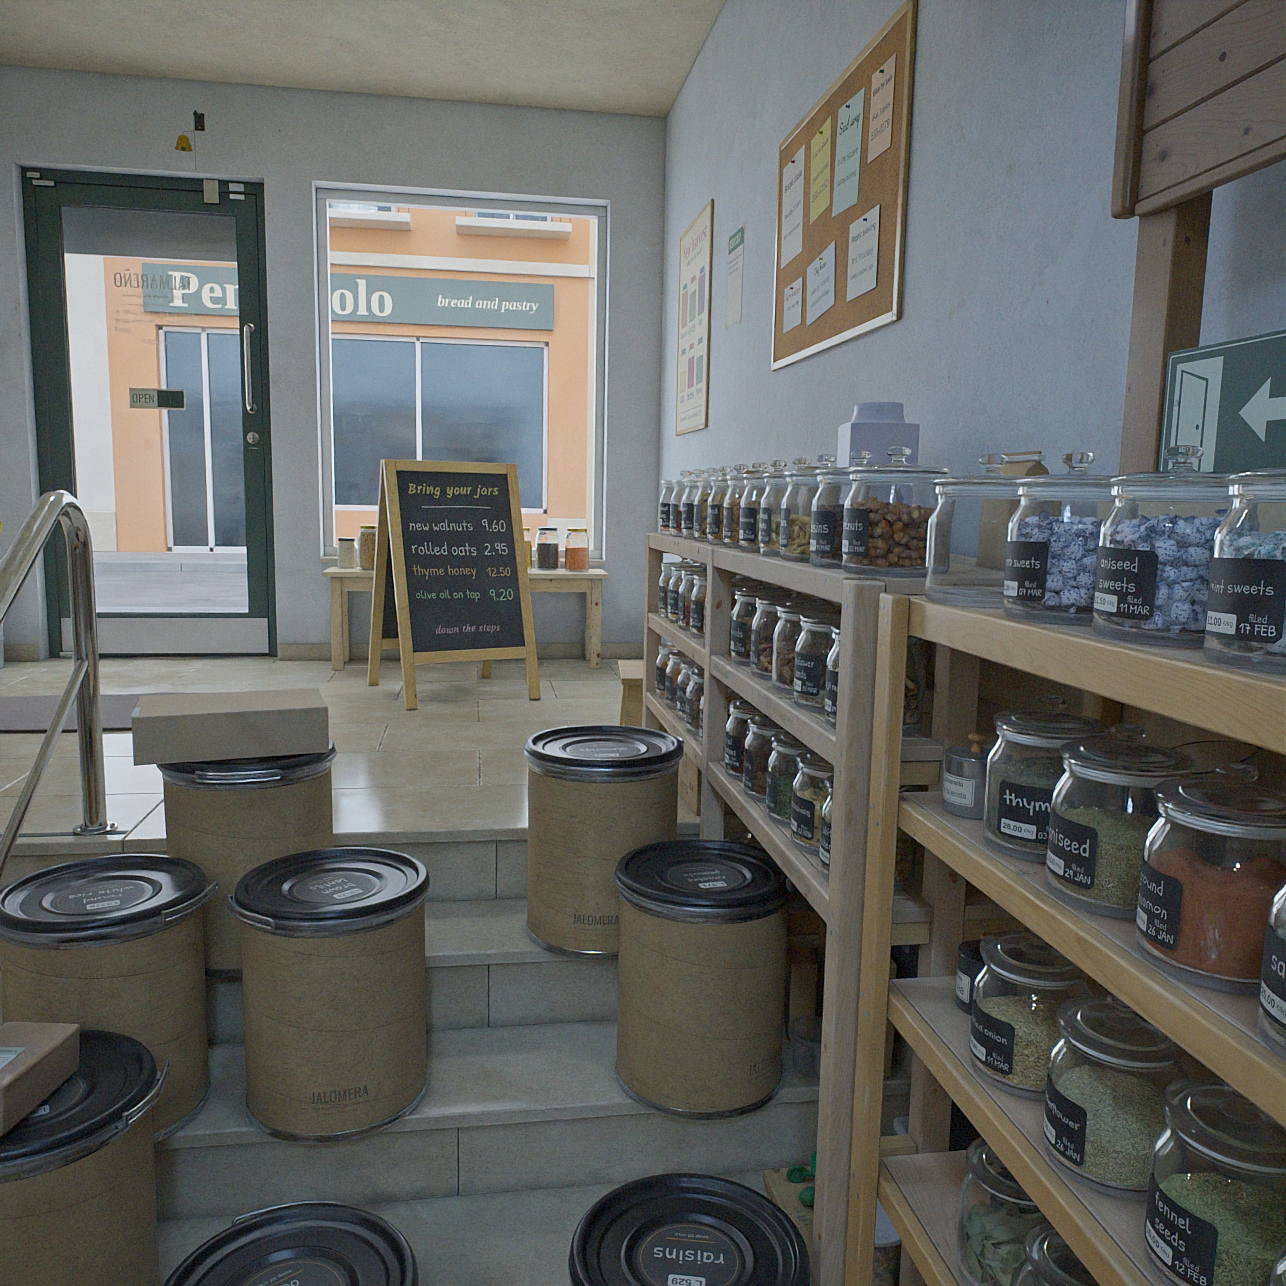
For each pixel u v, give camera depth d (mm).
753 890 1950
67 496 2163
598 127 4699
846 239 2433
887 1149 1505
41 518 2054
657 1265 1493
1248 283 1186
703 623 2443
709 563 2208
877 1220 1640
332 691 4067
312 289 4603
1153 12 1162
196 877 1914
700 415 3999
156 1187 1877
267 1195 1912
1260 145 1005
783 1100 2030
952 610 1188
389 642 4157
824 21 2609
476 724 3534
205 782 1978
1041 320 1617
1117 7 1425
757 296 3230
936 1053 1232
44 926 1700
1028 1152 1042
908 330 2111
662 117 4737
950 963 1471
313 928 1771
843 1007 1454
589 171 4719
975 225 1829
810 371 2725
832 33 2552
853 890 1431
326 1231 1544
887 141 2187
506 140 4645
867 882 1379
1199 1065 1213
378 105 4542
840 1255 1508
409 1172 1949
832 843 1454
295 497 4712
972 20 1838
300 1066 1810
